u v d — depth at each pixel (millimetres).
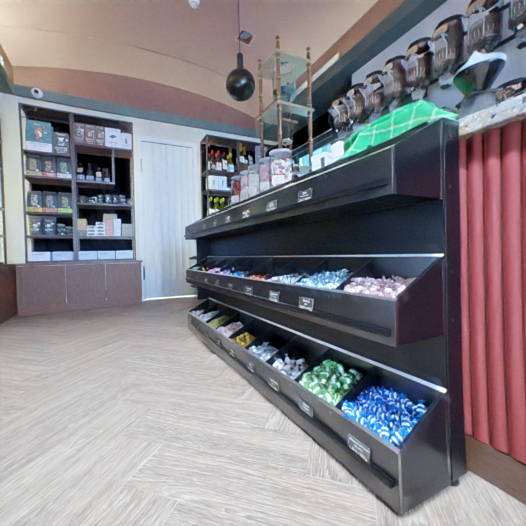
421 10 2359
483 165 754
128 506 715
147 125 4088
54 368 1615
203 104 4801
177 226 4284
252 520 667
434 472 714
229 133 4630
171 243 4245
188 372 1518
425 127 702
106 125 3732
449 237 745
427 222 774
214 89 4597
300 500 716
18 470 855
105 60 3899
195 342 2044
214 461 856
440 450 726
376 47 2745
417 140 688
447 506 700
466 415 803
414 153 683
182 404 1190
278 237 1454
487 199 743
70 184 3604
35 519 698
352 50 2908
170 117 4191
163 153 4193
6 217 3395
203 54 3845
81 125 3449
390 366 889
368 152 919
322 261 1145
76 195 3659
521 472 710
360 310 743
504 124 708
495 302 734
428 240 773
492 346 742
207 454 887
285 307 1038
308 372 1048
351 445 774
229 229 1519
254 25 3330
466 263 794
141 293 3642
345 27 3175
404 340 667
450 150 747
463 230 795
